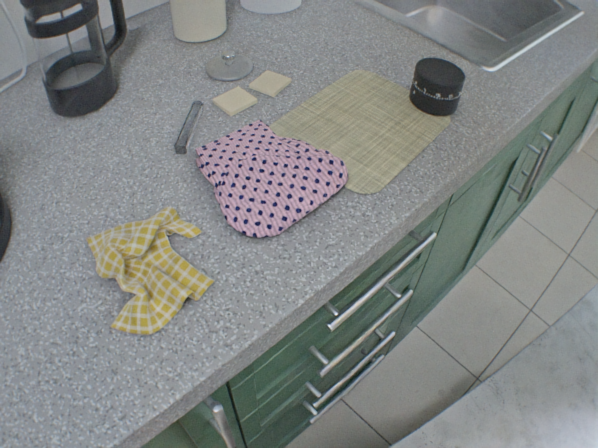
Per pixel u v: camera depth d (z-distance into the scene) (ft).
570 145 5.480
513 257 5.260
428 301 3.975
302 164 1.610
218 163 1.665
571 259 5.258
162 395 1.232
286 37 2.385
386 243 1.656
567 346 1.803
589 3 3.211
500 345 4.563
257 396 2.197
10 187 1.691
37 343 1.297
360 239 1.584
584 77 3.547
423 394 4.250
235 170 1.614
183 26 2.259
